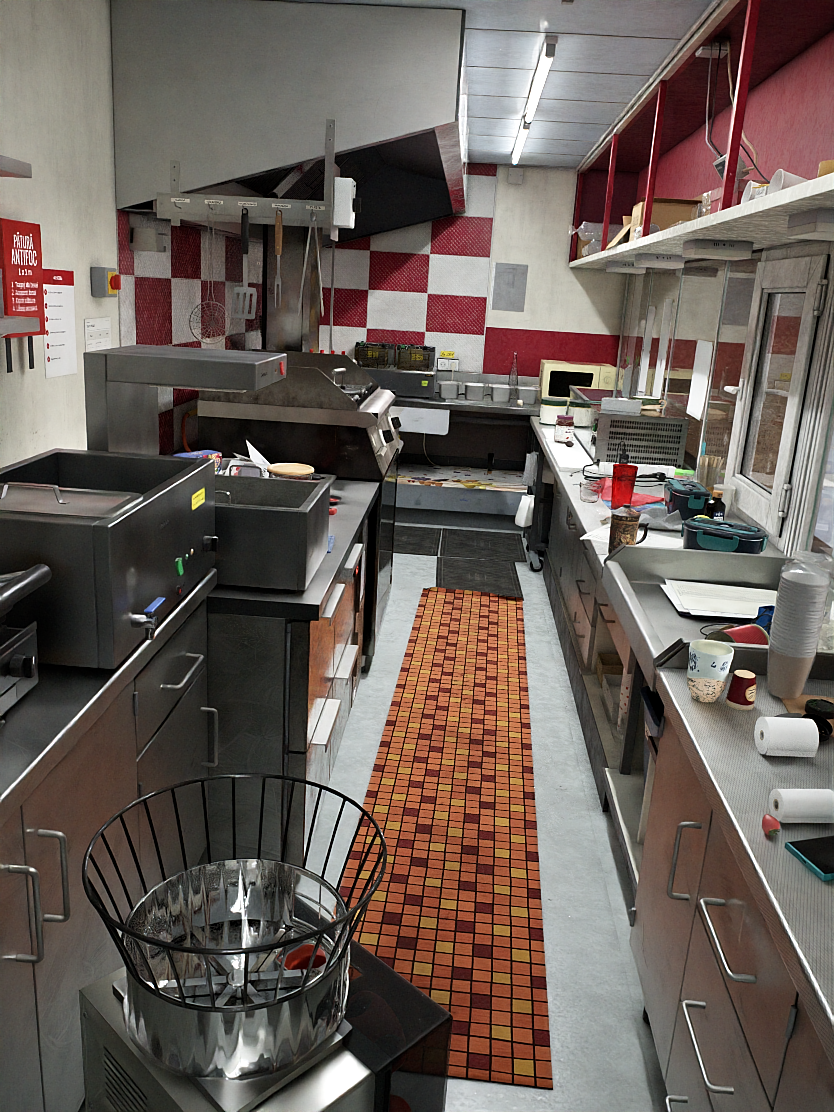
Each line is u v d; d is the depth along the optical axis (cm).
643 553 247.8
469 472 625.7
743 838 123.3
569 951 214.6
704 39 278.5
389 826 259.7
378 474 338.2
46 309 252.4
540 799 279.4
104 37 276.8
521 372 624.0
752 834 124.3
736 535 255.4
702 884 147.1
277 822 220.1
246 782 217.6
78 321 274.0
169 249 348.4
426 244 604.1
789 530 272.7
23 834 121.6
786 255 293.7
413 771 290.4
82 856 142.4
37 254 234.2
